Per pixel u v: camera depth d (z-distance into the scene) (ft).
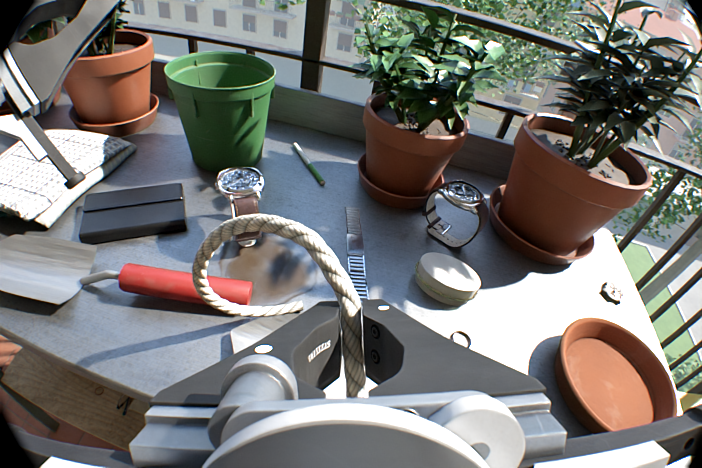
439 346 0.339
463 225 1.478
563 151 1.297
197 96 1.171
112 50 1.391
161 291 0.923
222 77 1.497
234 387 0.216
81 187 1.188
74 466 0.202
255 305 1.025
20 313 0.848
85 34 0.596
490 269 1.308
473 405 0.174
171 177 1.383
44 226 1.066
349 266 1.185
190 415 0.239
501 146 1.716
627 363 1.054
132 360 0.837
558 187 1.145
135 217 1.129
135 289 0.914
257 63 1.457
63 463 0.202
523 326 1.135
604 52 0.985
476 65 1.012
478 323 1.115
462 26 1.307
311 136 1.810
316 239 0.503
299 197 1.427
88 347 0.834
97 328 0.876
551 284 1.305
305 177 1.536
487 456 0.173
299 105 1.789
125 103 1.458
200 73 1.436
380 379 0.420
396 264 1.244
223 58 1.459
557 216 1.232
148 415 0.236
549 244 1.339
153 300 0.973
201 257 0.667
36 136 0.568
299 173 1.550
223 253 1.142
